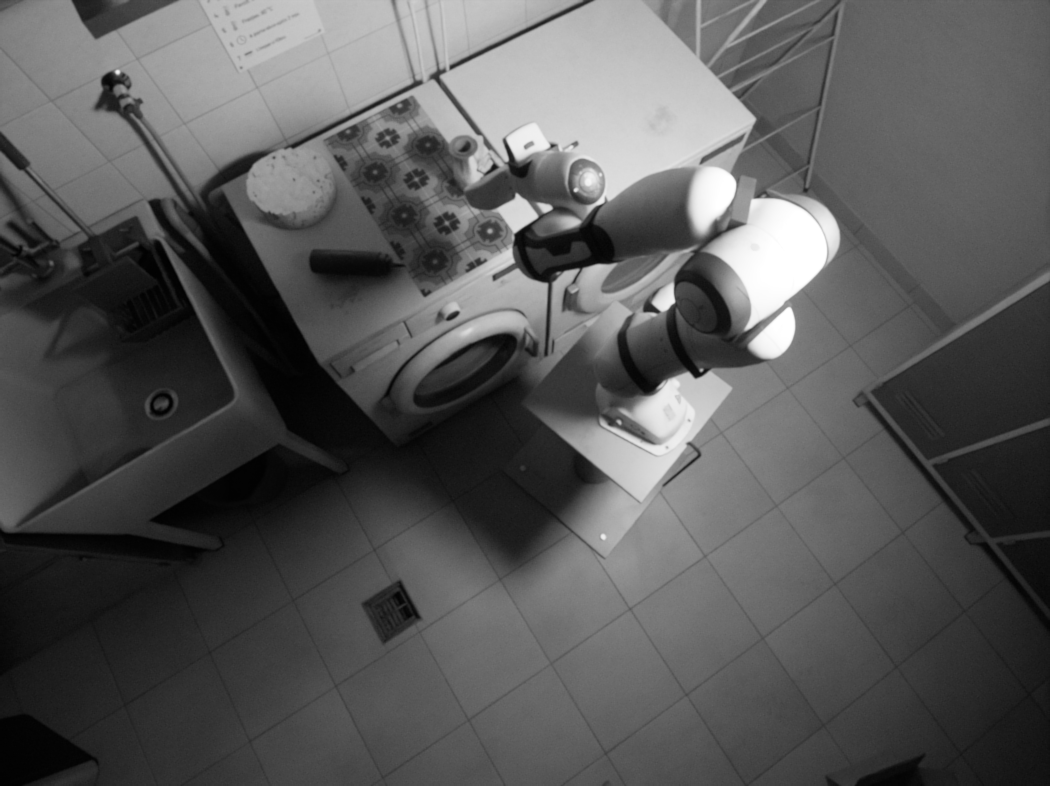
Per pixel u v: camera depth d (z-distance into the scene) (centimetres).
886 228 222.4
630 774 180.8
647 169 146.6
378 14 138.2
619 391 101.0
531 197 105.1
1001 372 151.6
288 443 164.9
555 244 93.1
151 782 181.1
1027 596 194.7
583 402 136.8
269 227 142.9
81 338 150.7
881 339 223.5
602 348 102.6
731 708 186.0
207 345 164.1
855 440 211.9
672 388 128.1
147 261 142.2
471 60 158.0
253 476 209.6
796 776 179.8
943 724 183.4
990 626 192.0
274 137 150.4
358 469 210.8
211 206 153.2
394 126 151.2
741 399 217.0
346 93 151.5
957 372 164.3
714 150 152.7
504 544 202.4
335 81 146.8
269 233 142.3
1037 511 164.1
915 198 204.7
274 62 133.8
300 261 139.9
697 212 72.2
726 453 211.0
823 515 204.0
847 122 212.4
